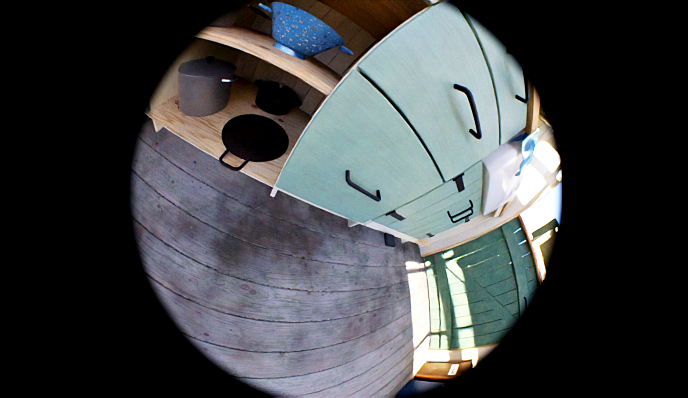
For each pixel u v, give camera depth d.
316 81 0.169
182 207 0.194
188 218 0.201
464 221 0.597
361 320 0.398
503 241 0.496
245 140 0.333
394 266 0.732
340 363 0.220
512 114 0.108
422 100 0.167
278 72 0.468
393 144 0.248
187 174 0.231
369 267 0.594
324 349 0.243
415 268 0.898
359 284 0.503
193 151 0.263
